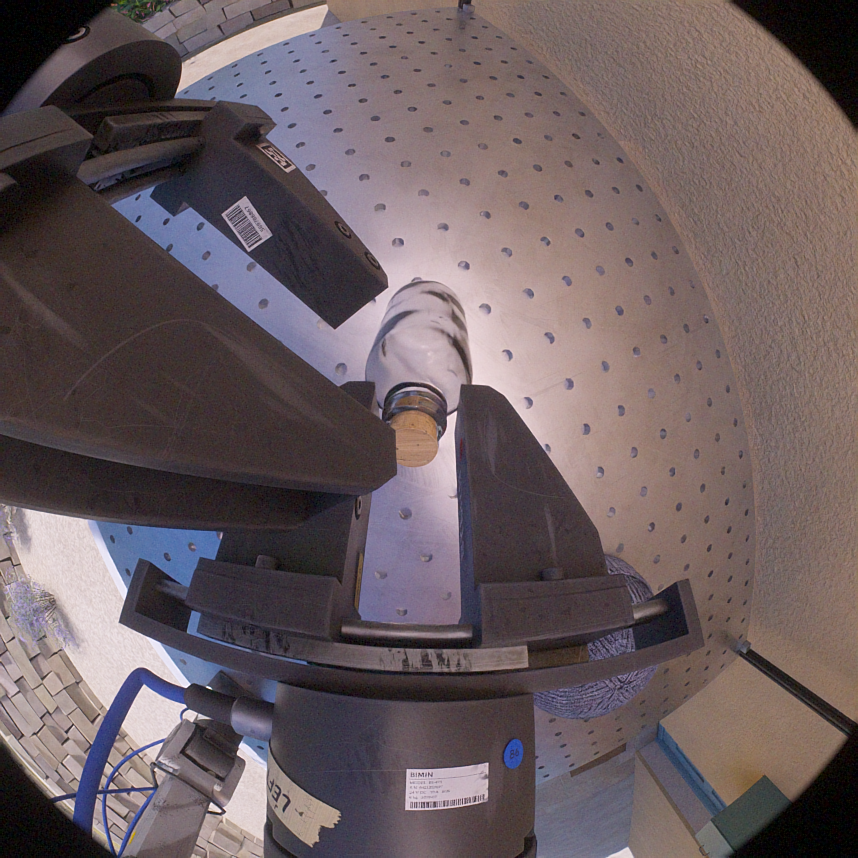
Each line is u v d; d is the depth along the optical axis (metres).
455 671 0.056
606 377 0.326
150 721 1.256
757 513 0.396
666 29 0.121
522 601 0.060
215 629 0.057
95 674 1.226
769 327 0.288
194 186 0.067
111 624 1.221
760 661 0.302
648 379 0.328
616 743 0.357
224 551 0.071
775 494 0.346
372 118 0.306
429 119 0.306
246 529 0.051
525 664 0.056
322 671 0.054
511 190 0.314
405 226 0.312
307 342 0.313
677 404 0.331
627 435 0.329
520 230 0.316
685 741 0.640
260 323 0.311
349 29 0.288
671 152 0.295
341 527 0.078
